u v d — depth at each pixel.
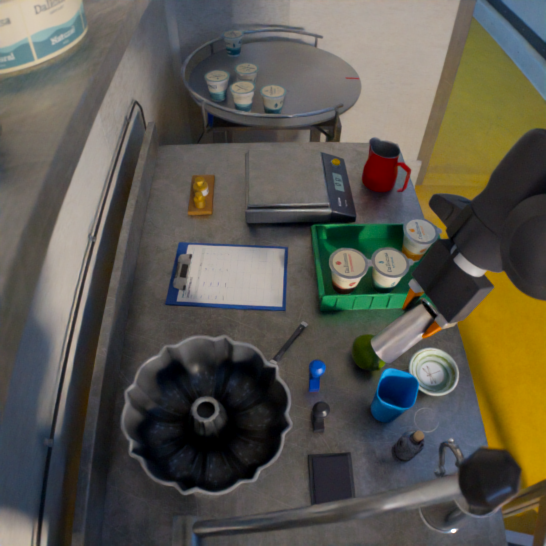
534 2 2.946
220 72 1.284
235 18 1.607
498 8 3.473
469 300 0.551
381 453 0.725
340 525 0.655
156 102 1.449
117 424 0.747
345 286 0.868
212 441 0.699
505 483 0.226
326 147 1.195
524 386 1.675
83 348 0.807
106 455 0.699
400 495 0.271
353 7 1.579
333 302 0.868
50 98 0.315
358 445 0.733
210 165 1.145
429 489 0.260
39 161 0.269
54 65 0.348
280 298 0.902
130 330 0.858
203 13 1.582
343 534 0.646
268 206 0.988
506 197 0.470
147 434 0.719
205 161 1.154
